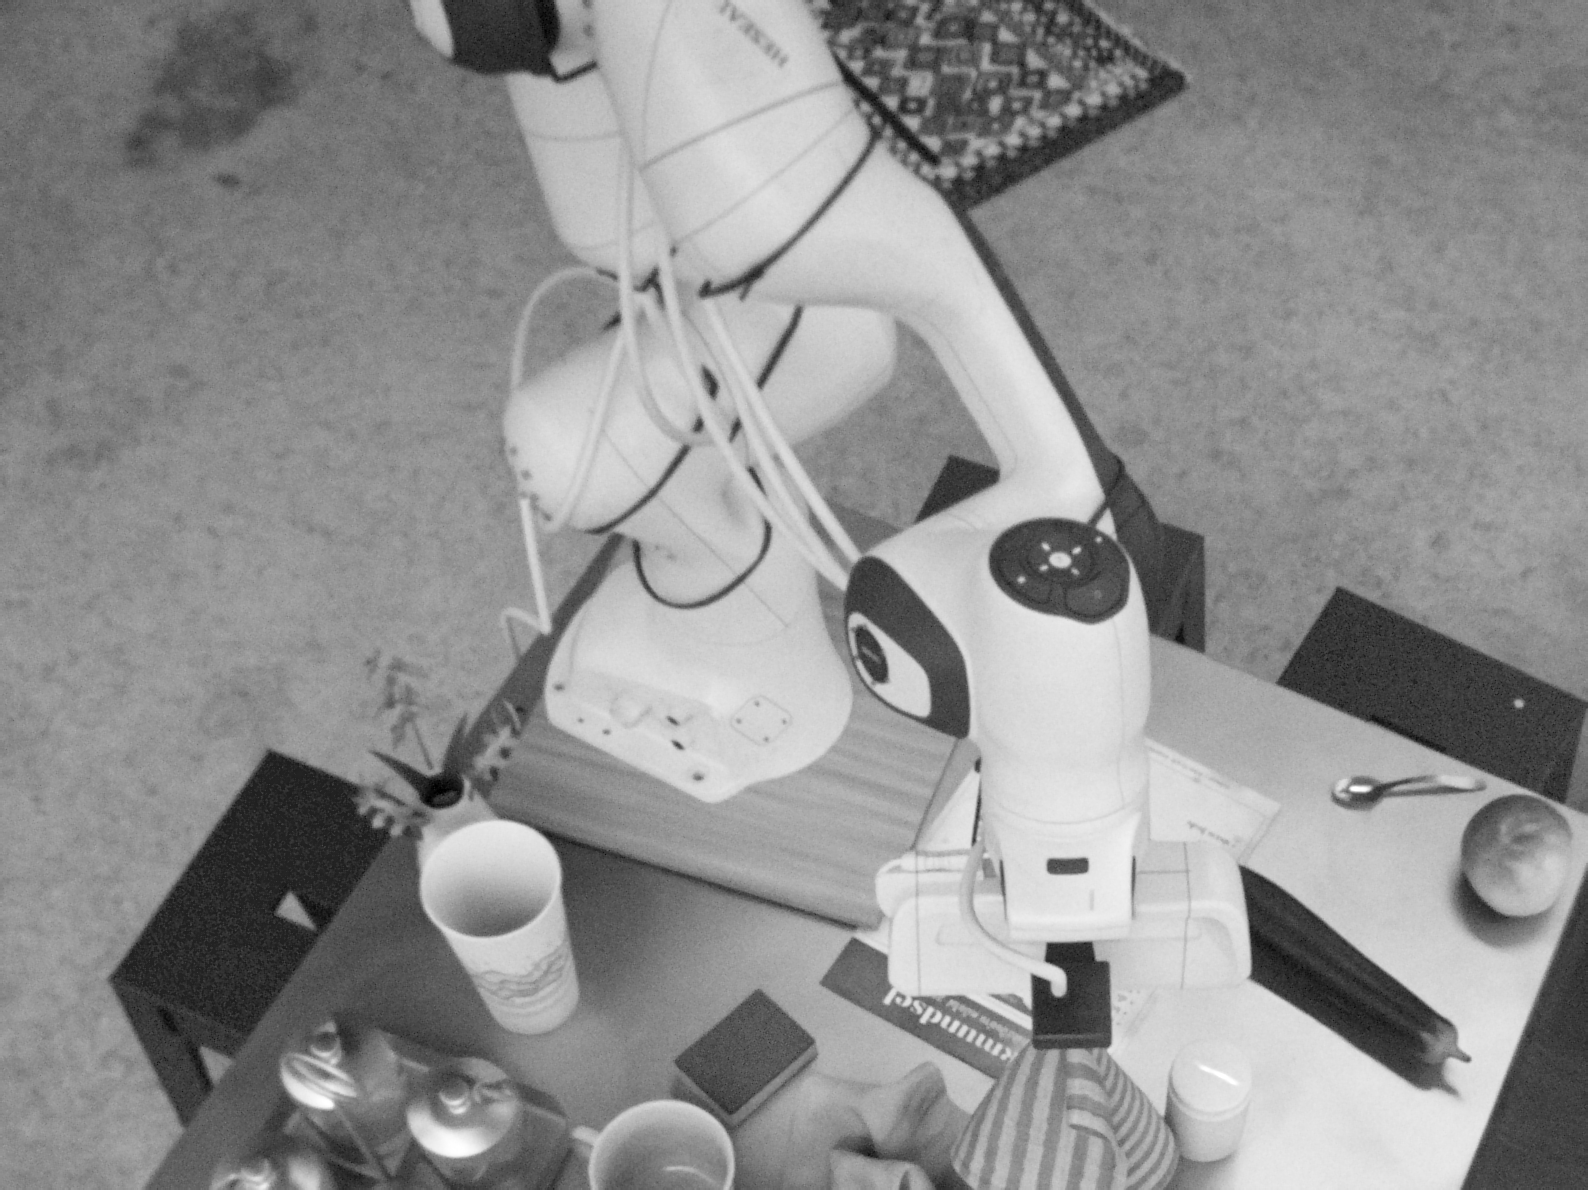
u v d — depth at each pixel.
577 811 1.765
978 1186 1.546
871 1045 1.708
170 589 2.760
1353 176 3.096
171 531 2.795
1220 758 1.819
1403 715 2.203
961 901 1.281
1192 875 1.331
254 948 2.061
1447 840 1.796
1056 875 1.248
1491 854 1.717
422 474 2.841
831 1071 1.699
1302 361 2.960
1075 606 1.169
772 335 1.455
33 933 2.567
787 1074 1.685
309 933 2.069
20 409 2.865
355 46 3.138
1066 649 1.174
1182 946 1.351
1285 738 1.829
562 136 1.332
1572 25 3.234
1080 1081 1.404
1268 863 1.782
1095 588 1.175
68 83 3.097
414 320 2.940
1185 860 1.340
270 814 2.117
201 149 3.052
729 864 1.751
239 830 2.109
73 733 2.674
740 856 1.754
